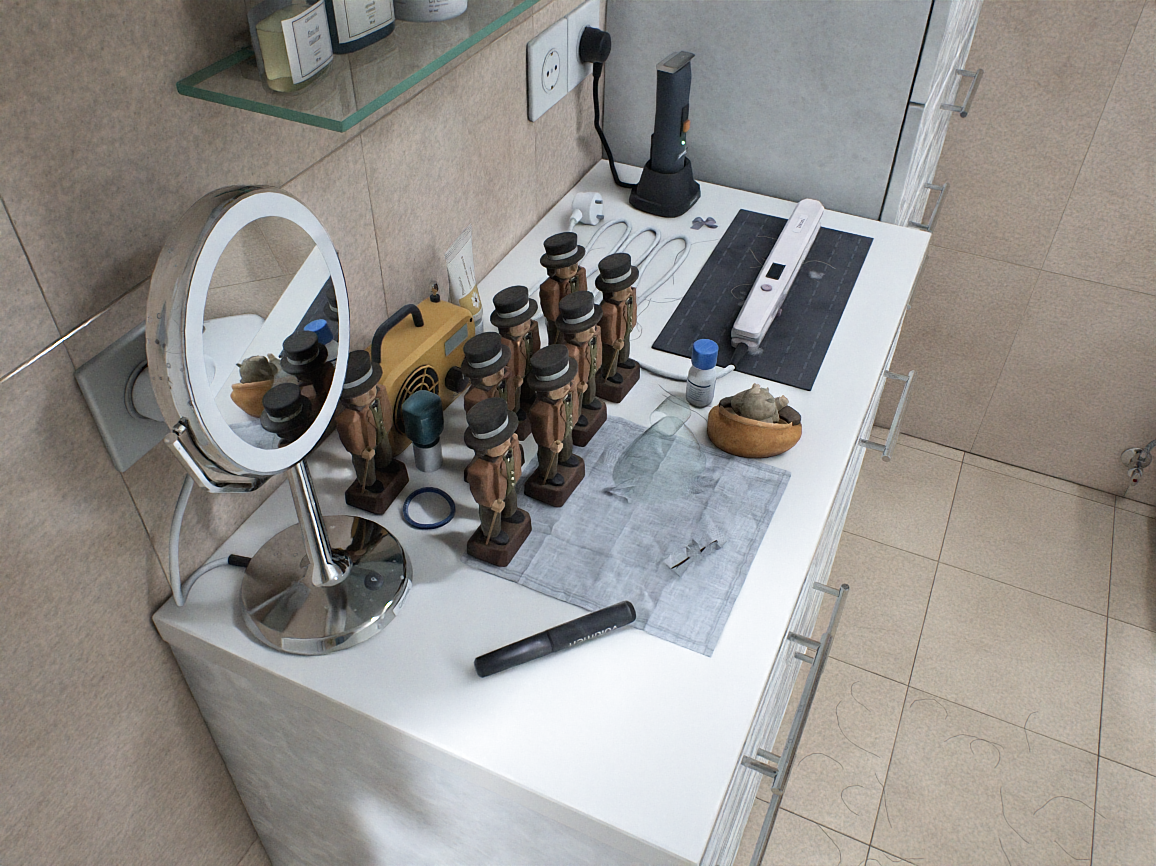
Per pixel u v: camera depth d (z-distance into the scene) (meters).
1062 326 1.783
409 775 0.686
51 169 0.523
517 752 0.624
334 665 0.671
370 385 0.704
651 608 0.708
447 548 0.752
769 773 0.731
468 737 0.632
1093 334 1.767
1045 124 1.583
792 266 1.001
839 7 1.017
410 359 0.791
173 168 0.601
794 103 1.101
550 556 0.745
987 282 1.792
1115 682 1.624
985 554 1.831
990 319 1.835
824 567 1.201
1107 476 1.935
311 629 0.675
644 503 0.789
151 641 0.714
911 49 1.013
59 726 0.652
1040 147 1.608
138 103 0.562
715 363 0.853
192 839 0.842
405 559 0.726
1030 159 1.627
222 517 0.748
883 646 1.672
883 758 1.514
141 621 0.697
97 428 0.606
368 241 0.821
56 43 0.504
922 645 1.674
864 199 1.136
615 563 0.740
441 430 0.794
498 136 0.980
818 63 1.062
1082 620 1.719
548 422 0.726
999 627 1.705
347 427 0.715
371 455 0.734
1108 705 1.591
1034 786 1.483
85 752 0.683
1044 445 1.953
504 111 0.976
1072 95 1.540
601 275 0.813
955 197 1.720
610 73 1.175
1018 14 1.502
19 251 0.519
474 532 0.745
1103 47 1.481
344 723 0.678
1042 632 1.698
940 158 1.689
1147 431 1.839
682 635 0.692
